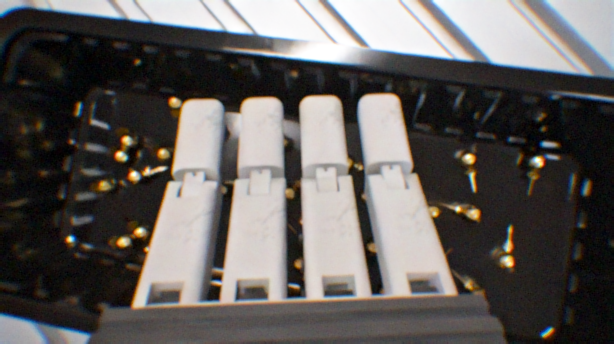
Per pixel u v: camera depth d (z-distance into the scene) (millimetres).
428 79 171
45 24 191
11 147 202
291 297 209
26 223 214
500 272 203
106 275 207
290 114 219
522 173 205
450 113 189
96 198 230
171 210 133
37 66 206
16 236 208
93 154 232
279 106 162
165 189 225
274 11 223
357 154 215
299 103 212
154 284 114
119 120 231
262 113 158
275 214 131
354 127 215
